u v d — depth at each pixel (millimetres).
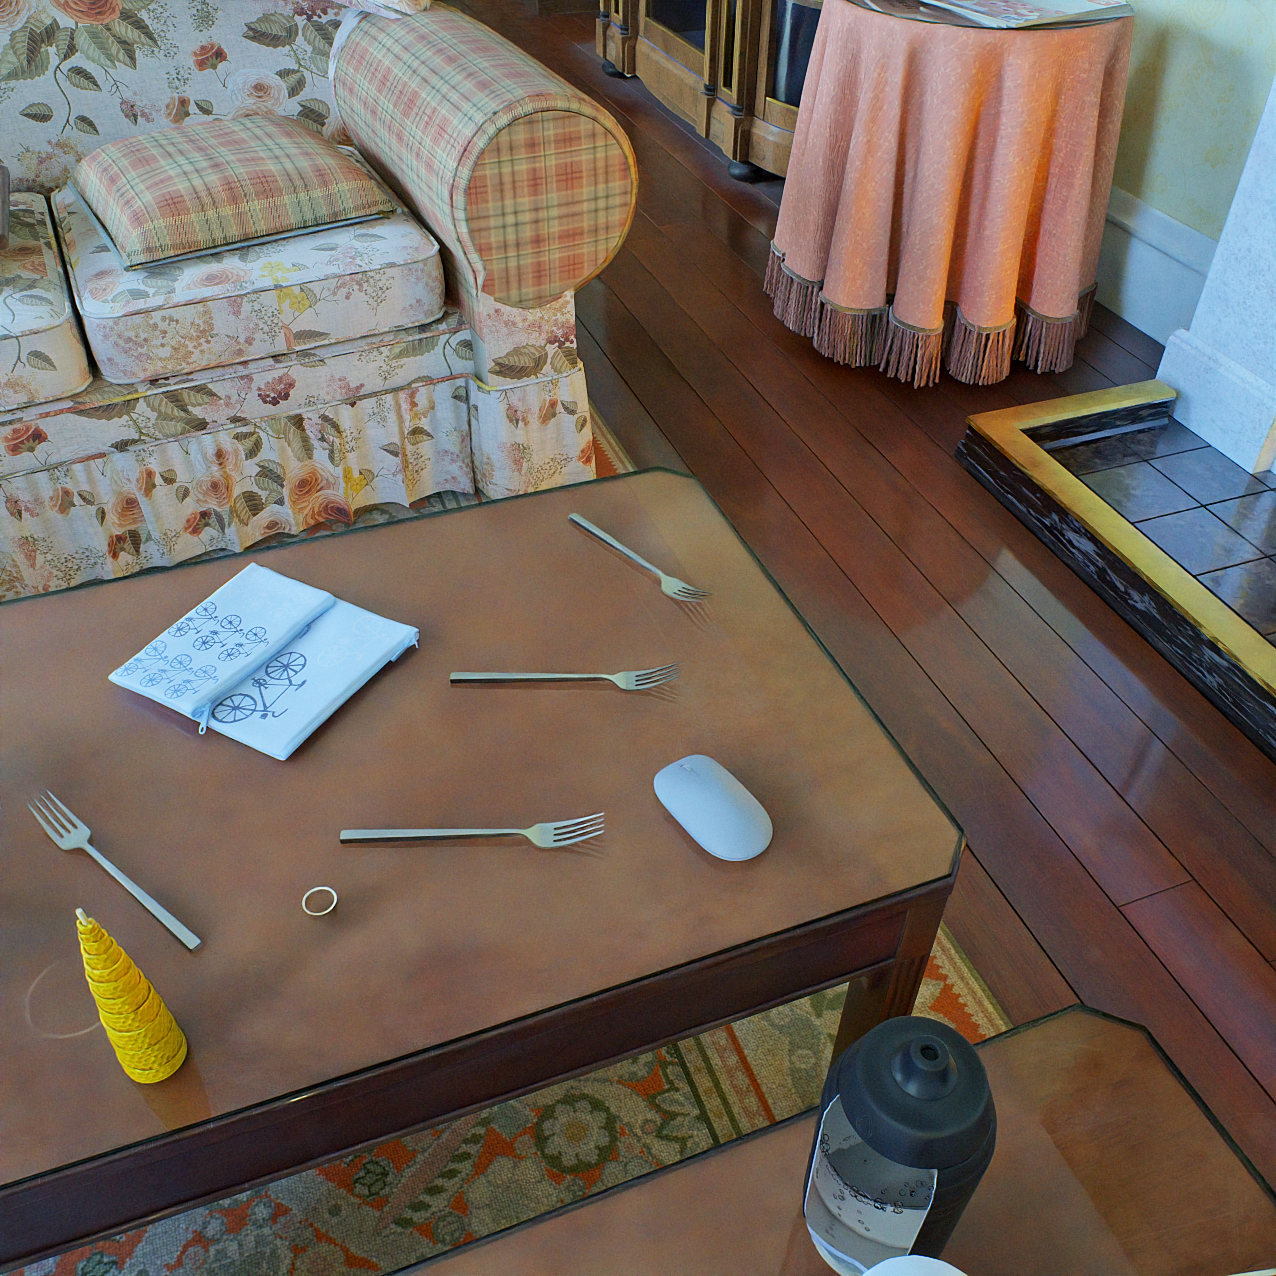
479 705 989
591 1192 1103
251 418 1757
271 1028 758
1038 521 1928
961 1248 657
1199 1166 693
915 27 1943
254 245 1716
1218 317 2059
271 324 1683
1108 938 1330
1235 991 1278
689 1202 676
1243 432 2051
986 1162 551
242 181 1693
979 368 2249
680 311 2557
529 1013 769
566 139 1636
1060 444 2096
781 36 2935
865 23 2009
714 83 3160
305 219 1736
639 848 874
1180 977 1292
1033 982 1286
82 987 779
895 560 1874
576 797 912
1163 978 1290
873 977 952
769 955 821
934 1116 527
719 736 964
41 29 1868
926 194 2077
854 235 2180
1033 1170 691
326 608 1056
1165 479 2037
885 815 901
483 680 998
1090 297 2394
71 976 785
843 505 1991
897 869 861
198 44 1979
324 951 803
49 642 1046
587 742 958
